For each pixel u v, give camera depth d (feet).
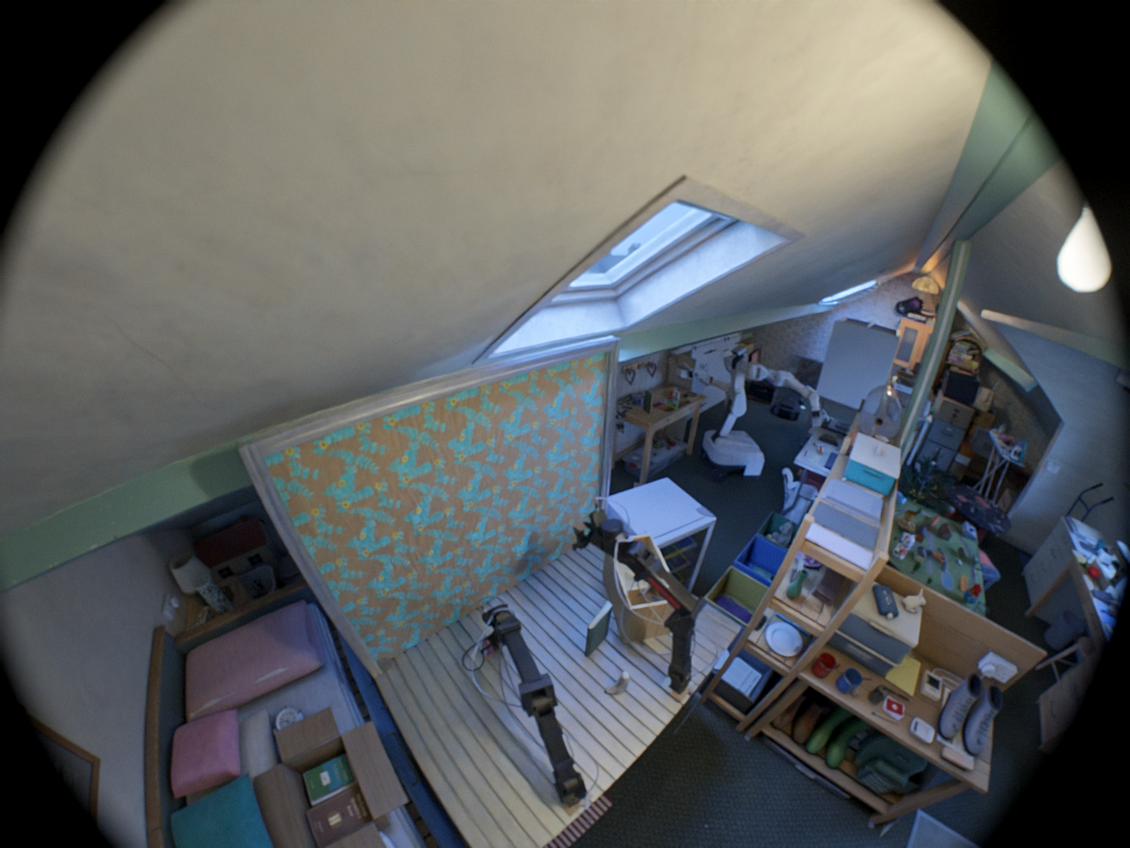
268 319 1.429
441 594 4.116
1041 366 5.851
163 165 0.500
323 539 2.859
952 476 7.005
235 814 2.059
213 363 1.488
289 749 2.992
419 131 0.849
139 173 0.471
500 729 3.267
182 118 0.433
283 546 8.630
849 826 3.246
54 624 1.876
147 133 0.404
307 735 3.182
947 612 3.200
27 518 1.411
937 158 1.639
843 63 0.805
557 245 2.001
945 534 5.517
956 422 10.713
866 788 3.665
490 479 3.960
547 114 0.953
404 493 3.282
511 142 1.041
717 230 3.722
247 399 2.143
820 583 3.895
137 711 2.550
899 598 3.654
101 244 0.546
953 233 3.723
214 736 2.690
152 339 1.032
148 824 1.629
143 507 2.220
